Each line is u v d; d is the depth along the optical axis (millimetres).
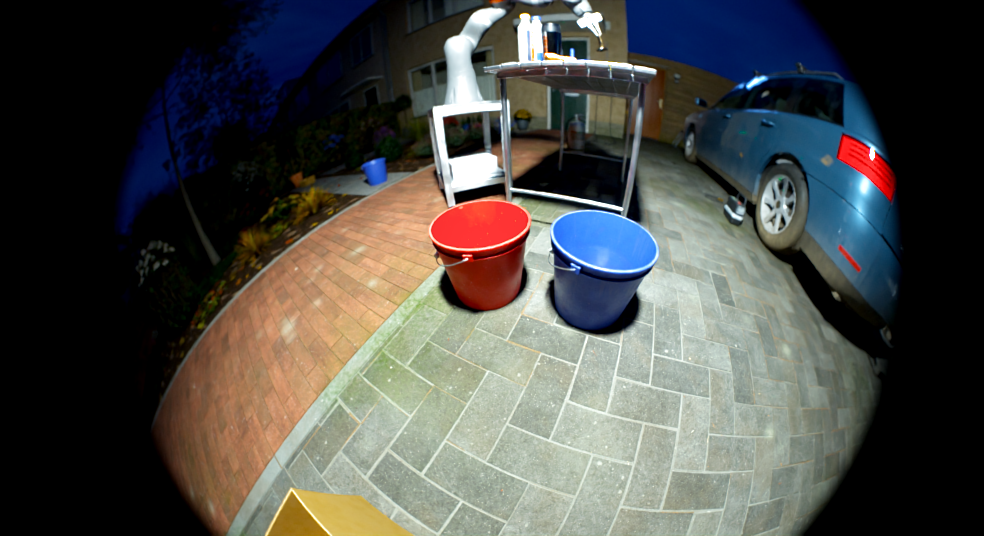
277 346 554
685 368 476
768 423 243
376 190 1813
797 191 507
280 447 284
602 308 536
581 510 264
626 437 376
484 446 396
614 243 669
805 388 228
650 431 373
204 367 345
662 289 719
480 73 6002
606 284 472
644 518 212
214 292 801
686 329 573
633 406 432
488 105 1005
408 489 303
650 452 333
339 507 170
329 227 1307
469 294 654
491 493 312
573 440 393
